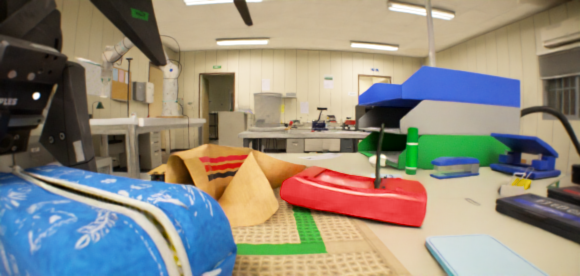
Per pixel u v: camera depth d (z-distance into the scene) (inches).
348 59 260.50
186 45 227.98
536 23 115.24
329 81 261.62
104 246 2.34
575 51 91.70
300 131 82.42
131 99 170.54
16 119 5.51
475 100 17.90
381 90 27.36
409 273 5.32
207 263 3.59
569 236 5.51
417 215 7.82
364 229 8.07
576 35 86.40
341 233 7.84
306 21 177.72
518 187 10.12
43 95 5.91
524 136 13.68
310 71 259.78
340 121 259.52
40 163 68.24
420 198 7.87
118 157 154.63
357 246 6.91
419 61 264.33
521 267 4.32
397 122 27.81
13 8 5.75
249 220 8.64
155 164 161.89
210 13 157.74
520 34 129.51
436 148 18.05
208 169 9.38
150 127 56.49
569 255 4.80
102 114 136.09
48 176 5.00
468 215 8.76
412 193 8.10
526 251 5.50
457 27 161.02
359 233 7.78
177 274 2.95
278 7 153.06
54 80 5.95
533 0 100.25
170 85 74.16
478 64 175.84
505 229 7.09
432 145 18.01
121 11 7.03
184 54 251.49
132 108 172.61
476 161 15.41
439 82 17.56
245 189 9.58
